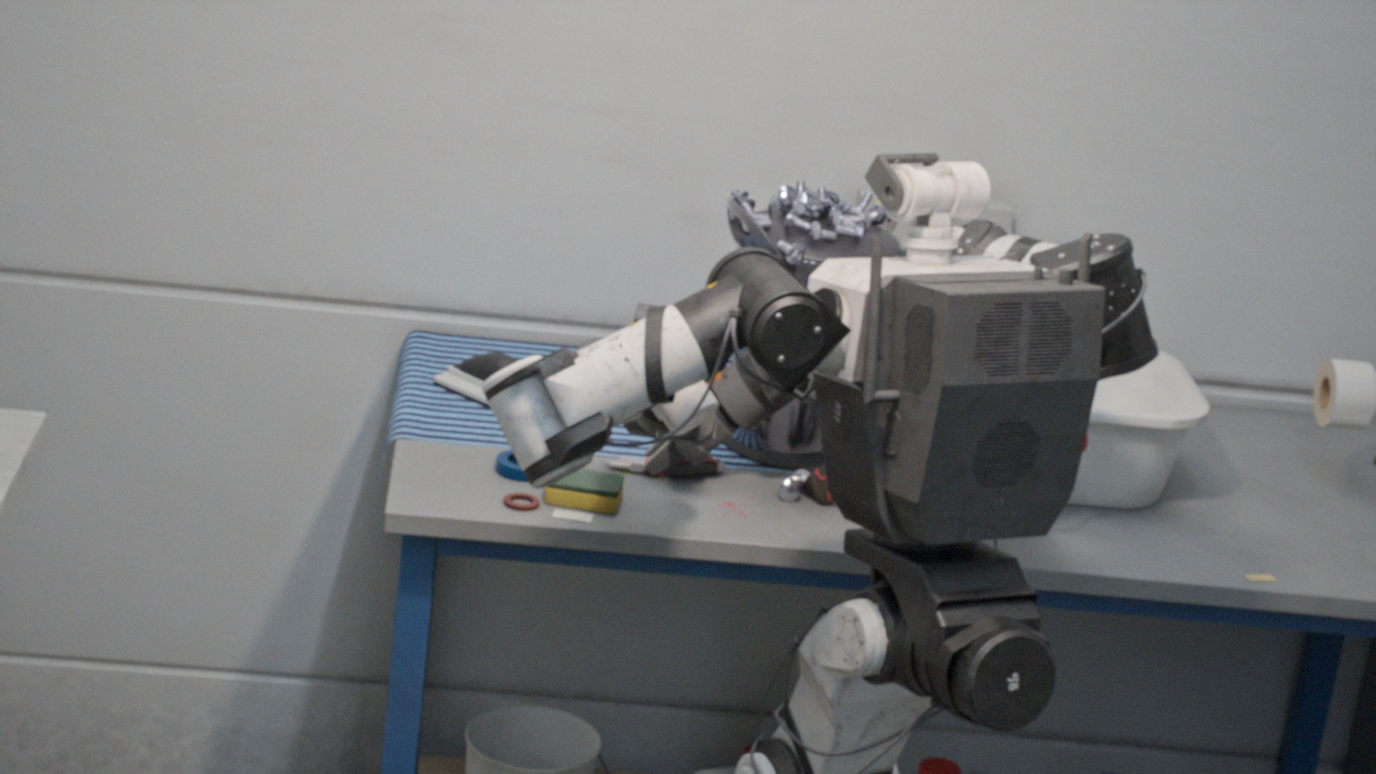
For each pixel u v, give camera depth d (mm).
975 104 3881
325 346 3964
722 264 2911
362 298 3941
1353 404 3666
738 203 3585
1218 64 3878
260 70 3814
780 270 2879
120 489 4029
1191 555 3478
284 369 3974
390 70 3823
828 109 3873
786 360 2828
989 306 2799
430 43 3812
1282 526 3613
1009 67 3864
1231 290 4001
